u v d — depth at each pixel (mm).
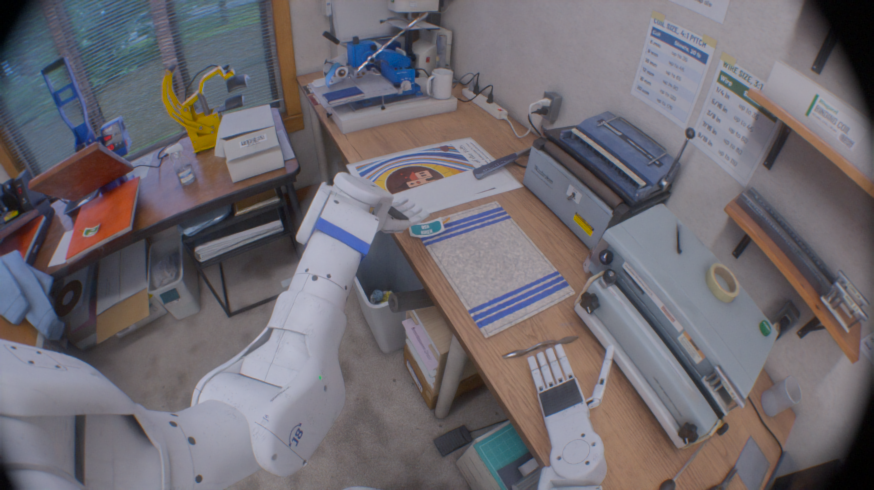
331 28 1616
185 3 1144
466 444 1384
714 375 514
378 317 1356
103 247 1047
